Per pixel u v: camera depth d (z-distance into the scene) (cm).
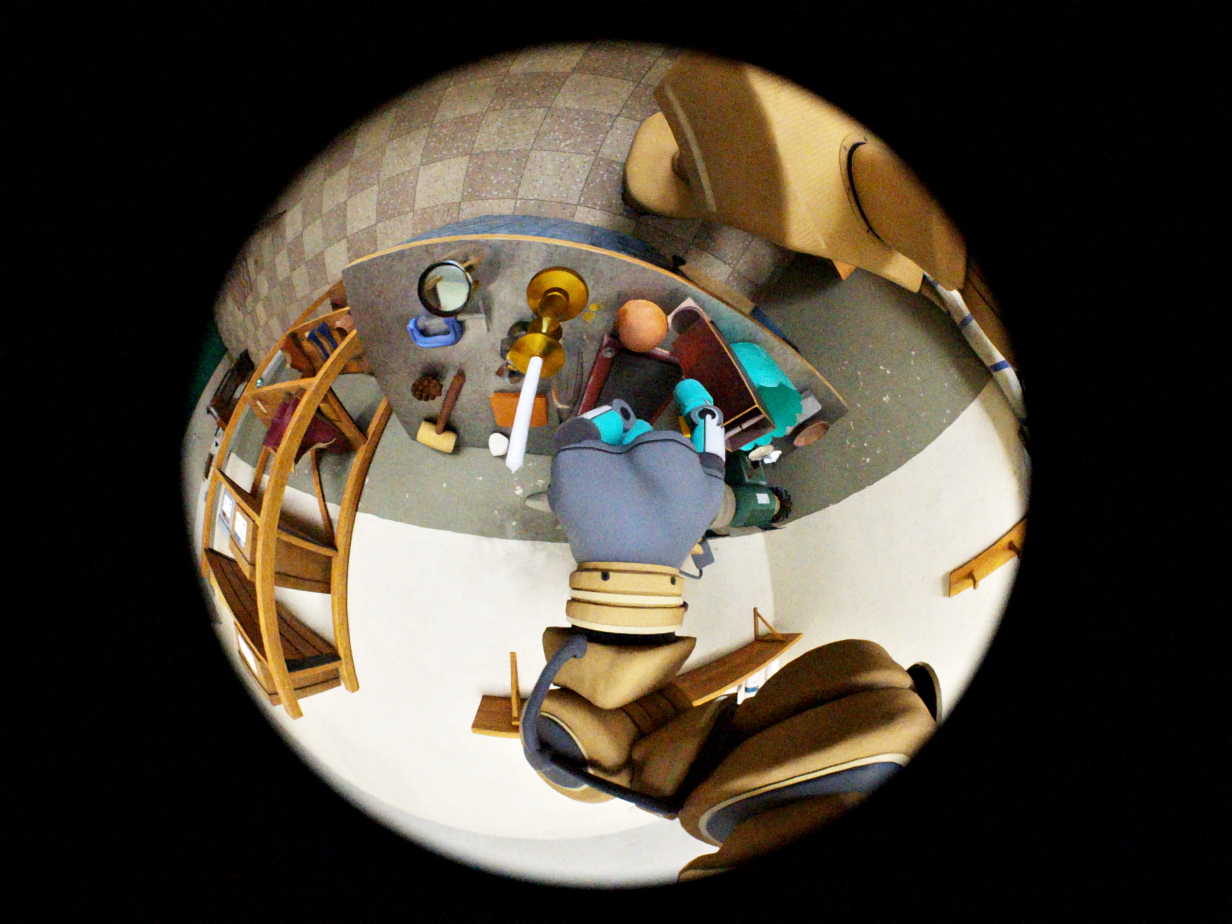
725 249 63.7
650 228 60.2
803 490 64.2
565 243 20.1
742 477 59.8
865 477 39.9
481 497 55.7
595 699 5.7
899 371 23.6
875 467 36.4
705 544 17.2
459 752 15.7
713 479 11.1
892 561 24.2
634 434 13.7
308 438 22.3
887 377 29.0
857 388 41.8
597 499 9.5
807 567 55.8
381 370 30.3
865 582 31.7
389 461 49.3
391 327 23.4
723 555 70.0
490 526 53.1
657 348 34.4
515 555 52.0
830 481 53.4
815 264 42.7
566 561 55.3
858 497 41.8
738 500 55.9
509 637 41.7
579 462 10.1
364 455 42.5
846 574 39.8
